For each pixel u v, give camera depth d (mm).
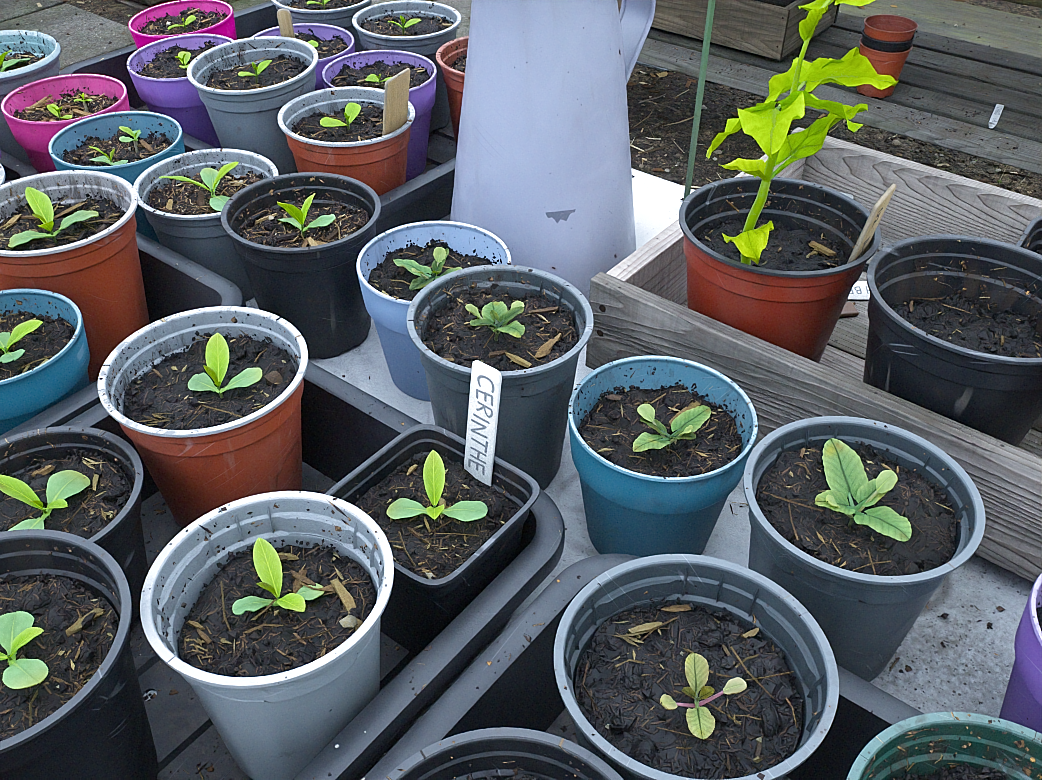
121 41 2969
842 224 517
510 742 302
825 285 467
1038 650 339
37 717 312
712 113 2590
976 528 364
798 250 518
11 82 699
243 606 345
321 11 782
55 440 427
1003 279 484
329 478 503
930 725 305
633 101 2650
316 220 558
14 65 741
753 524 383
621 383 466
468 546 390
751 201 535
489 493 412
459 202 612
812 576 362
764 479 392
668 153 2415
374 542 354
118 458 423
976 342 473
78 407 466
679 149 2432
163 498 493
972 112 1983
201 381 449
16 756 292
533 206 580
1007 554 441
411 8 803
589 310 459
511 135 559
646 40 2279
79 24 3076
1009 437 451
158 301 585
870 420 410
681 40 2280
